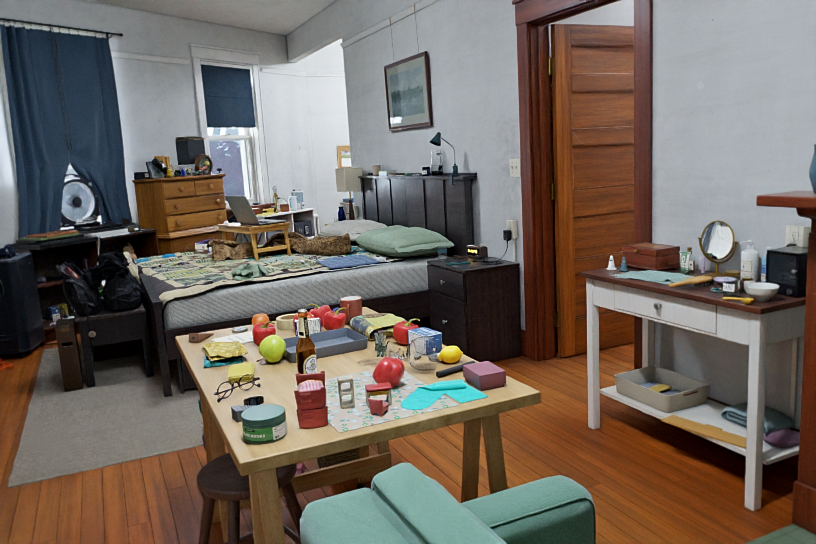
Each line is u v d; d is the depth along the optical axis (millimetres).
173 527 2573
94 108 6182
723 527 2355
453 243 4962
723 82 2814
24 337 5074
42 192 5818
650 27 3112
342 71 9044
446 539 968
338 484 2835
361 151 6649
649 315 2800
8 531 2614
